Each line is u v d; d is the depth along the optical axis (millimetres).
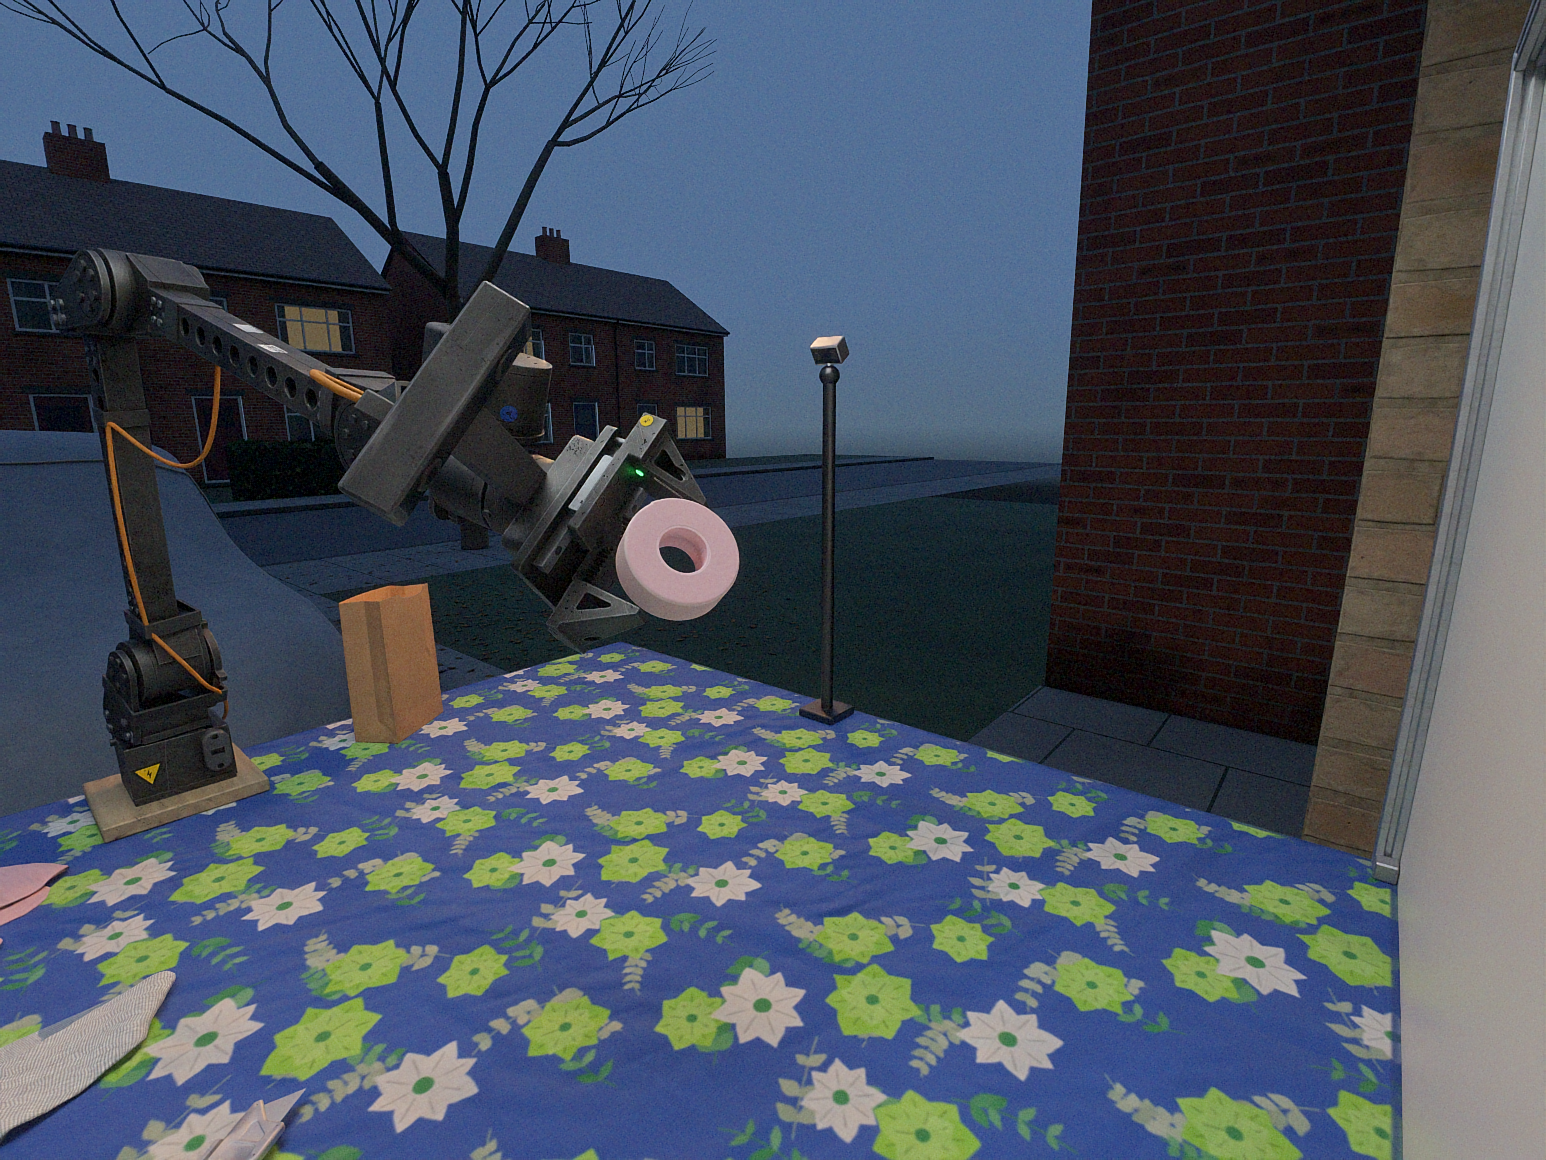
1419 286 824
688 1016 514
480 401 357
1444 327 816
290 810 793
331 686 1885
